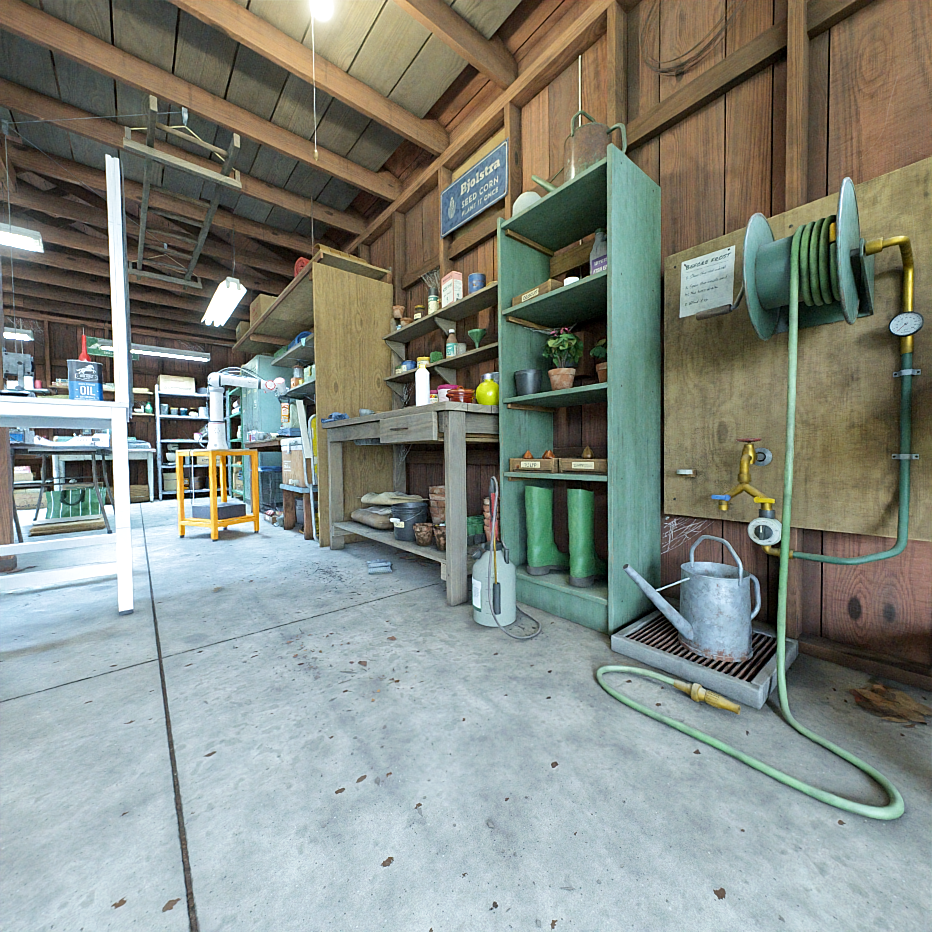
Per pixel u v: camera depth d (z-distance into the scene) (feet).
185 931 1.782
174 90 7.187
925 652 3.663
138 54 6.814
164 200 10.288
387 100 7.688
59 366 18.263
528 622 4.945
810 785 2.442
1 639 4.694
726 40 4.726
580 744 2.876
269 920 1.818
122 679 3.806
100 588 6.471
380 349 10.009
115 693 3.582
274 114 8.031
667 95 5.248
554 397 5.166
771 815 2.304
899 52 3.684
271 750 2.860
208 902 1.895
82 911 1.868
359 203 11.237
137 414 19.174
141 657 4.218
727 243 4.452
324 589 6.263
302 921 1.812
